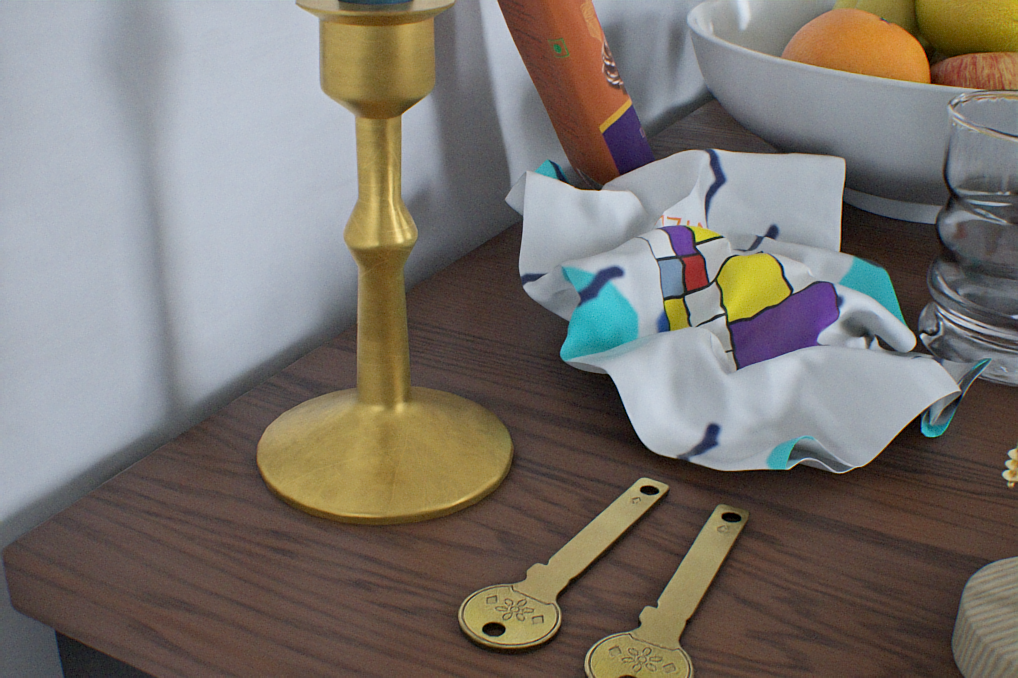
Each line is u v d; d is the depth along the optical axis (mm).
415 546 366
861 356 405
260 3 442
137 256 415
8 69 349
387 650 323
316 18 473
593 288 456
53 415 395
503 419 438
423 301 530
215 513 380
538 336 500
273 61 456
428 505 378
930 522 381
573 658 321
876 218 639
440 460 392
